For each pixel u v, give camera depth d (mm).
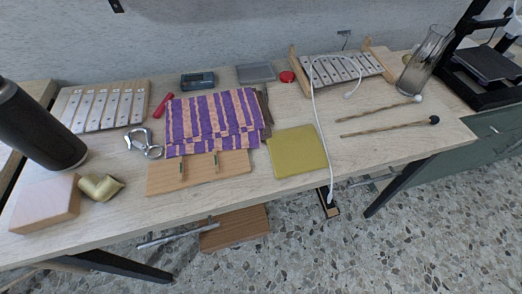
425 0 883
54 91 682
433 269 1111
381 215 1265
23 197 428
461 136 623
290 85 719
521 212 1321
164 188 472
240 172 505
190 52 764
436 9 933
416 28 980
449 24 1020
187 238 1138
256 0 699
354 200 1312
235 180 505
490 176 1463
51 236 416
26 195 431
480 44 1090
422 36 1027
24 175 486
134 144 531
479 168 1498
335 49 937
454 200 1345
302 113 645
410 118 656
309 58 757
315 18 804
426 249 1167
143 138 562
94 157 522
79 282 1004
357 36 919
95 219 438
